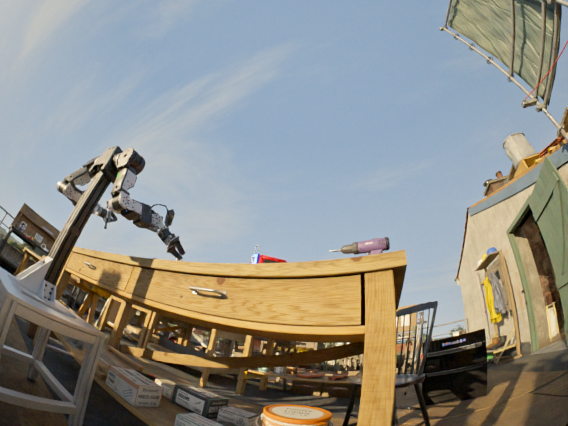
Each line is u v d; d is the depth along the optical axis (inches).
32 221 136.97
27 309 14.12
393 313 15.56
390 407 9.74
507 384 23.36
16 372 14.20
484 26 77.04
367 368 13.19
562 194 39.52
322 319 18.31
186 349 87.70
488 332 92.75
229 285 25.40
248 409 46.95
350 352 32.09
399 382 27.16
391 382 11.35
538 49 43.05
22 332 31.94
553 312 46.90
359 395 65.02
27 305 14.28
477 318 121.83
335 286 20.09
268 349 92.34
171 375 68.41
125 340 113.59
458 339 45.72
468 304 148.12
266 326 20.10
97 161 37.72
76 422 11.32
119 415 21.94
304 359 34.64
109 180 37.28
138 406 19.10
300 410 17.42
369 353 14.08
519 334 56.19
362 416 10.14
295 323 19.11
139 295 29.87
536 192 59.74
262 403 56.33
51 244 150.17
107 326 111.37
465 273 165.48
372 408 10.35
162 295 28.23
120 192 31.34
